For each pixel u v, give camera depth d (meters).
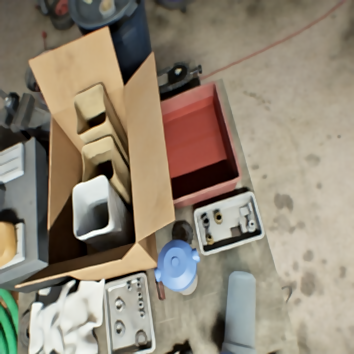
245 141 1.962
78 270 0.638
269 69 2.069
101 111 1.007
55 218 0.918
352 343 1.478
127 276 1.075
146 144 0.802
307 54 2.017
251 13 2.256
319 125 1.849
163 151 0.740
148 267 1.036
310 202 1.730
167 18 2.498
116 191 0.894
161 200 0.719
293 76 1.999
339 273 1.582
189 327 0.962
